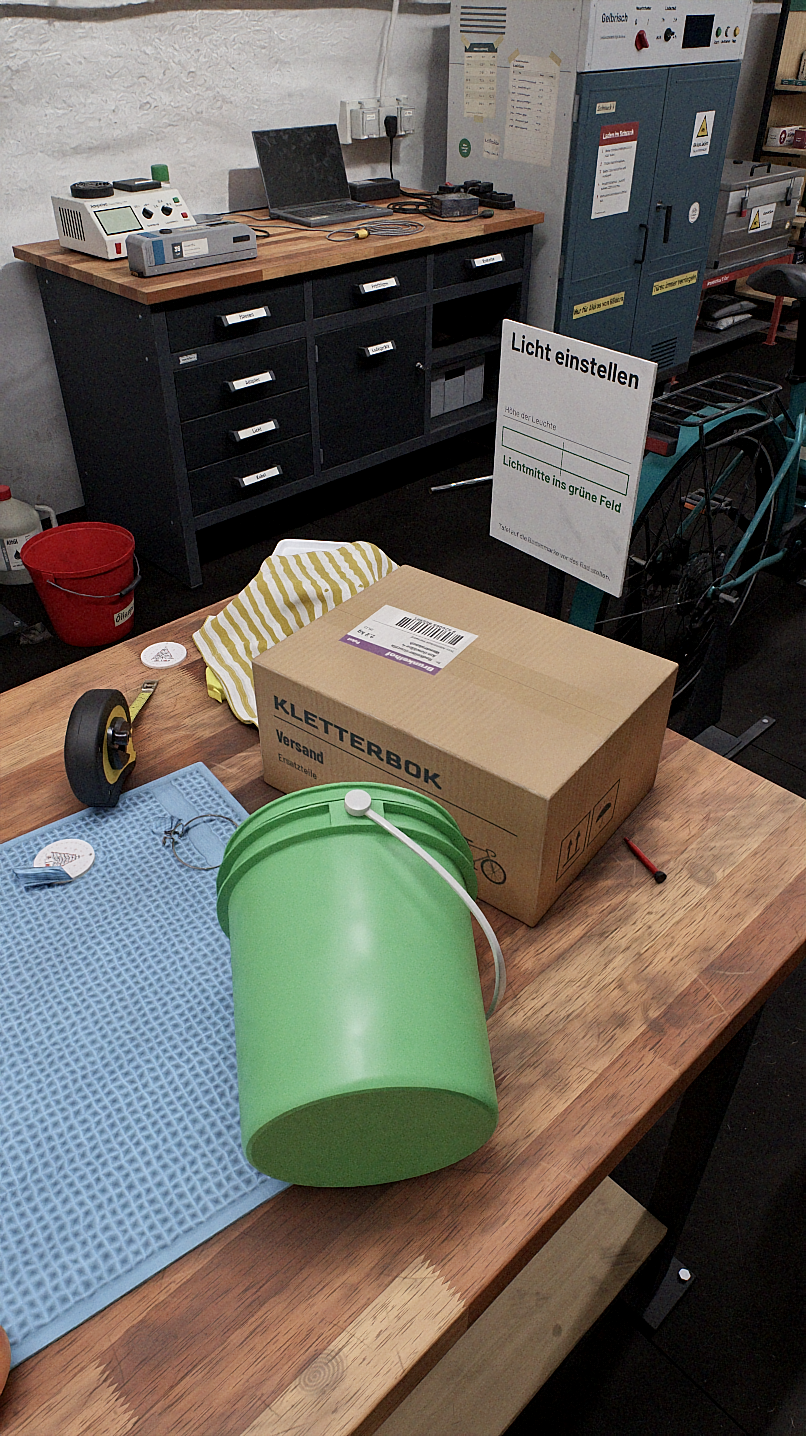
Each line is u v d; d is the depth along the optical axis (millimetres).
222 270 2540
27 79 2604
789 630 2738
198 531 3214
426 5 3307
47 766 943
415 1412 1063
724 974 749
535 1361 1103
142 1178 617
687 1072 691
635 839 866
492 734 757
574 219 3276
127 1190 611
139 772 936
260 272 2556
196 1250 585
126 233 2606
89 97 2748
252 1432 512
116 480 2954
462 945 602
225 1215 599
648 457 1877
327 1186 604
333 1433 512
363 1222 599
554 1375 1122
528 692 802
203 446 2704
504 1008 723
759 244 4419
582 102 3063
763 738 2348
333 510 3345
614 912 798
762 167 4420
